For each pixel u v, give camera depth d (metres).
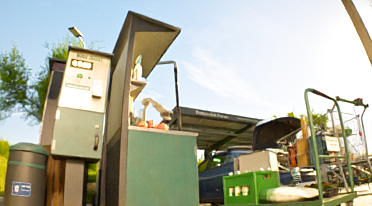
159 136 1.806
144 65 2.932
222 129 8.730
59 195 1.862
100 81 1.805
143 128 1.764
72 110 1.624
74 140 1.557
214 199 5.117
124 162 1.605
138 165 1.645
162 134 1.824
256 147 4.666
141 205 1.546
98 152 1.609
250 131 9.374
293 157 2.372
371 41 1.669
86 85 1.742
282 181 3.830
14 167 1.305
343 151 1.871
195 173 1.832
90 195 8.332
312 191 1.378
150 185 1.630
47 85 15.792
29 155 1.373
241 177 1.810
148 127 1.881
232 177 1.895
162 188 1.663
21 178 1.293
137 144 1.700
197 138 9.838
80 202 1.507
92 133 1.637
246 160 2.986
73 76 1.715
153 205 1.584
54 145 1.475
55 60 2.782
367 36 1.691
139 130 1.745
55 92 2.673
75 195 1.509
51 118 2.547
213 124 8.509
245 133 9.771
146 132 1.768
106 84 1.825
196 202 1.743
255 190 1.644
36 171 1.381
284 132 5.055
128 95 1.807
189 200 1.723
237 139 10.451
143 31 2.124
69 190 1.501
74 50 1.791
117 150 1.984
